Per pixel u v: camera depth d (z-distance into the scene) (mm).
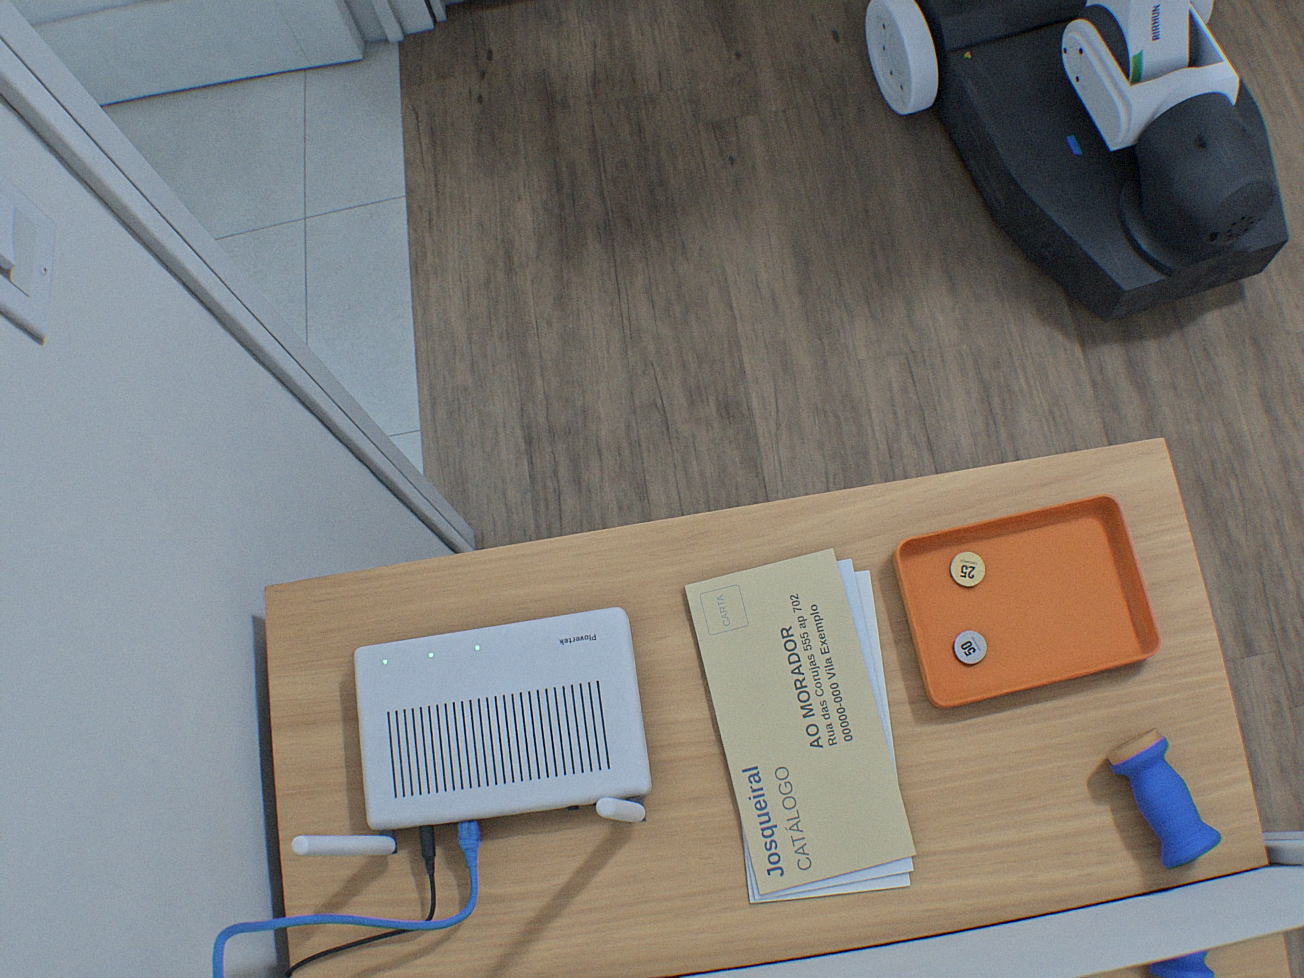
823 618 746
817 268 1710
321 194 1849
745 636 748
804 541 769
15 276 549
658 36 1870
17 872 486
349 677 775
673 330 1704
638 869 719
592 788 705
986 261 1684
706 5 1880
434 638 745
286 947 776
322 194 1849
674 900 711
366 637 782
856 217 1728
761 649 745
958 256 1692
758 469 1628
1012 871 693
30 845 501
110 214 681
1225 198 1312
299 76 1933
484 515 1652
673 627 762
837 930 695
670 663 755
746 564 769
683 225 1755
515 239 1780
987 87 1580
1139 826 691
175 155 1915
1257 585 1501
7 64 546
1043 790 705
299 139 1890
